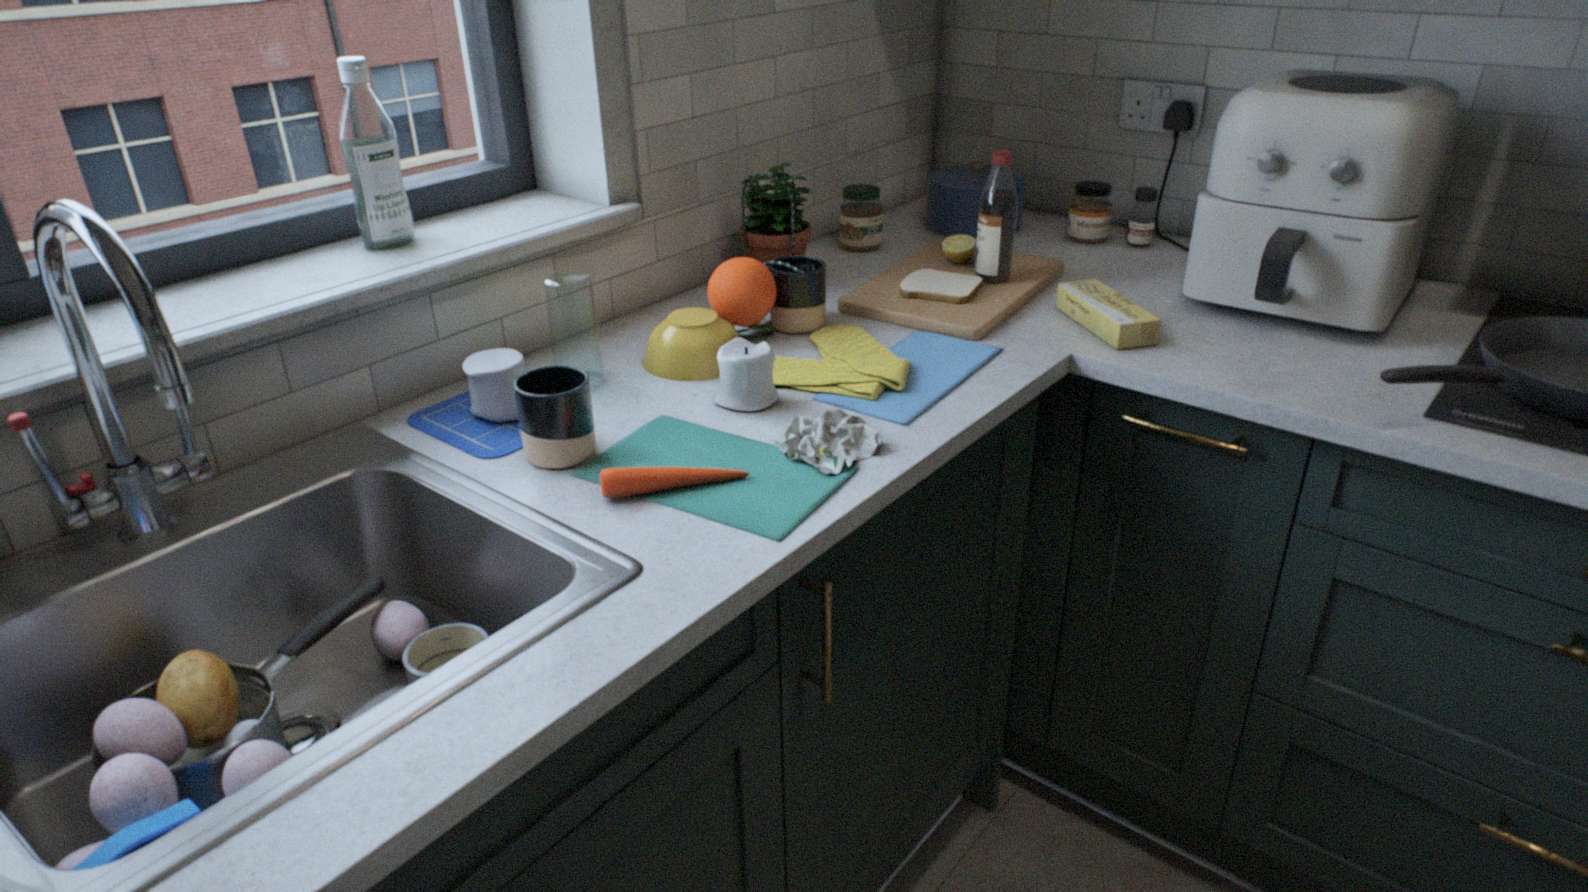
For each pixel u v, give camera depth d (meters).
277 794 0.788
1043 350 1.502
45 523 1.092
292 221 1.368
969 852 1.858
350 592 1.160
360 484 1.225
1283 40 1.735
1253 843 1.669
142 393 1.127
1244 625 1.532
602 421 1.324
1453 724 1.406
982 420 1.328
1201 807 1.705
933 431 1.289
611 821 1.024
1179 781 1.714
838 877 1.500
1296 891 1.733
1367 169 1.399
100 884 0.724
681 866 1.163
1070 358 1.496
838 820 1.446
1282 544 1.448
